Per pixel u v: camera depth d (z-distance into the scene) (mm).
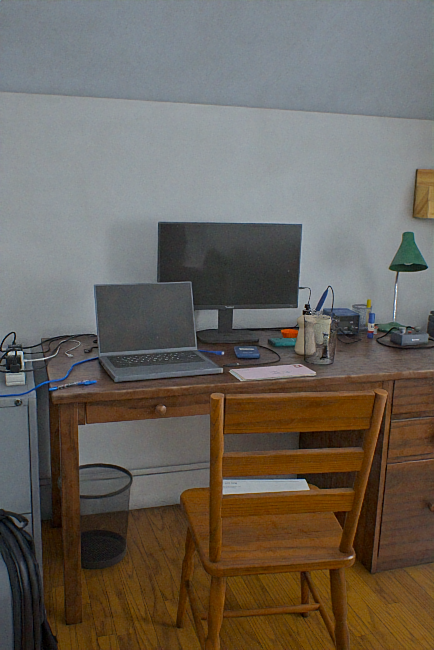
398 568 2279
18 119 2225
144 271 2469
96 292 2095
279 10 2131
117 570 2224
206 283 2374
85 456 2555
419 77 2487
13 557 1515
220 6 2079
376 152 2652
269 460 1418
